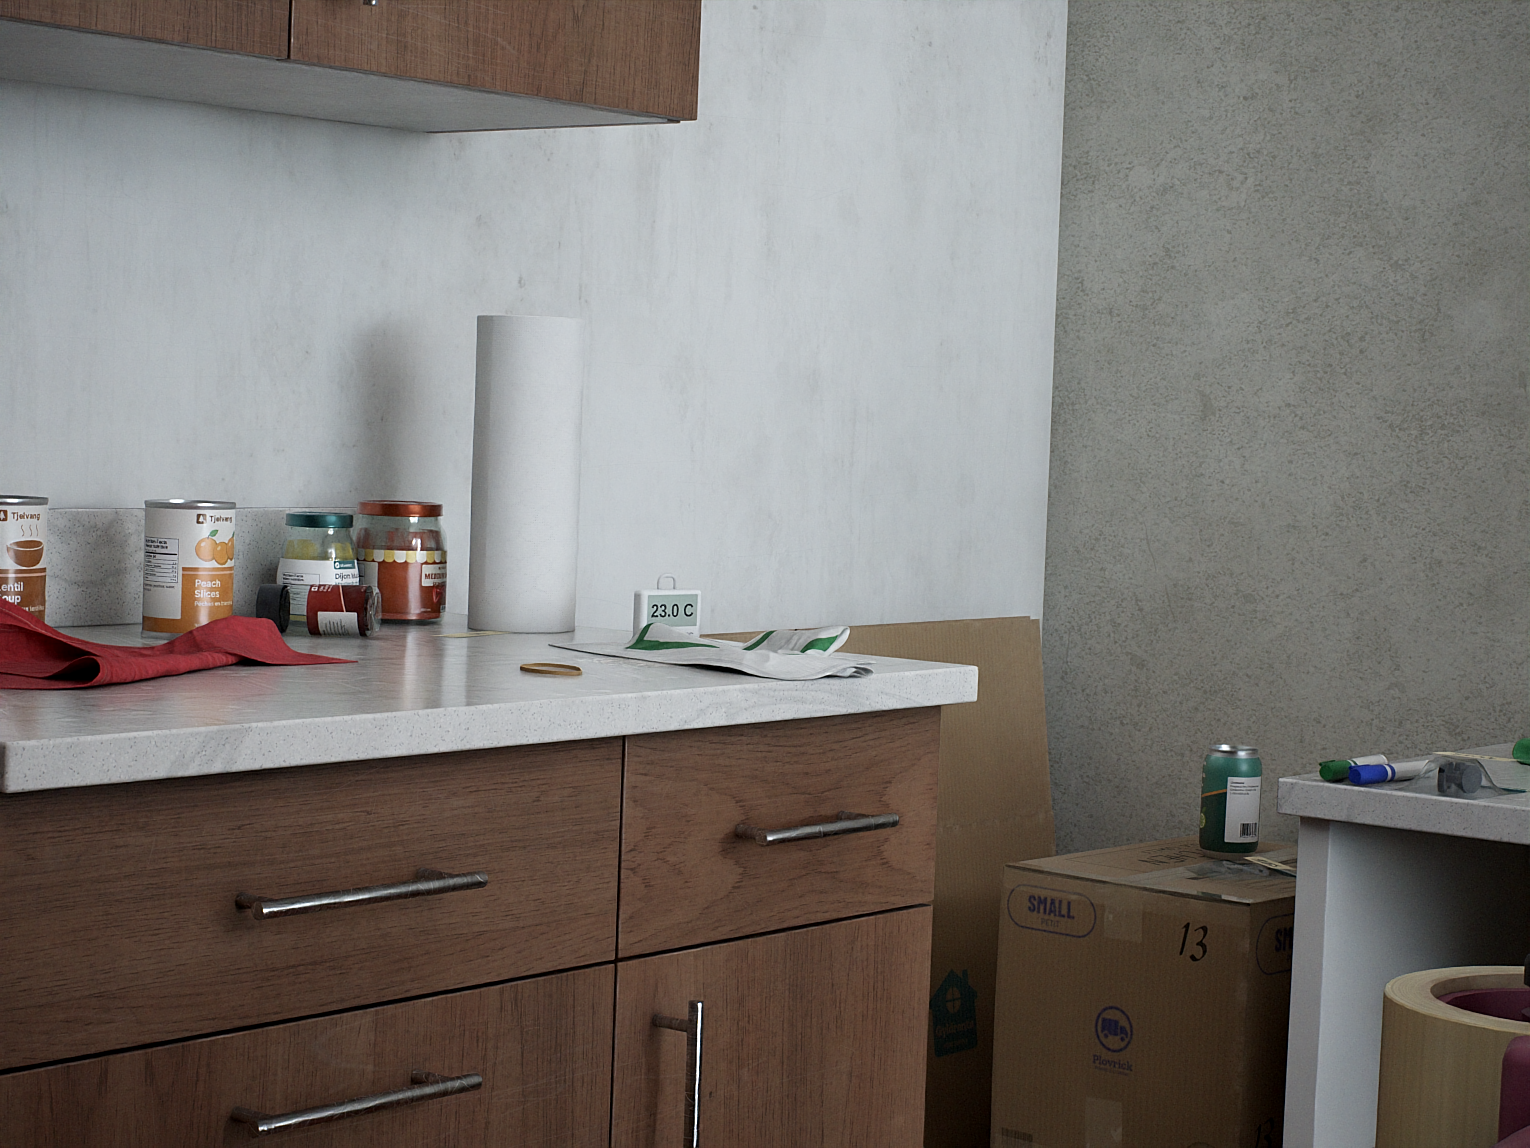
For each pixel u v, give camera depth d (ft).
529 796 6.839
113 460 8.388
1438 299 11.039
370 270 9.117
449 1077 6.537
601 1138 7.114
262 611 8.204
